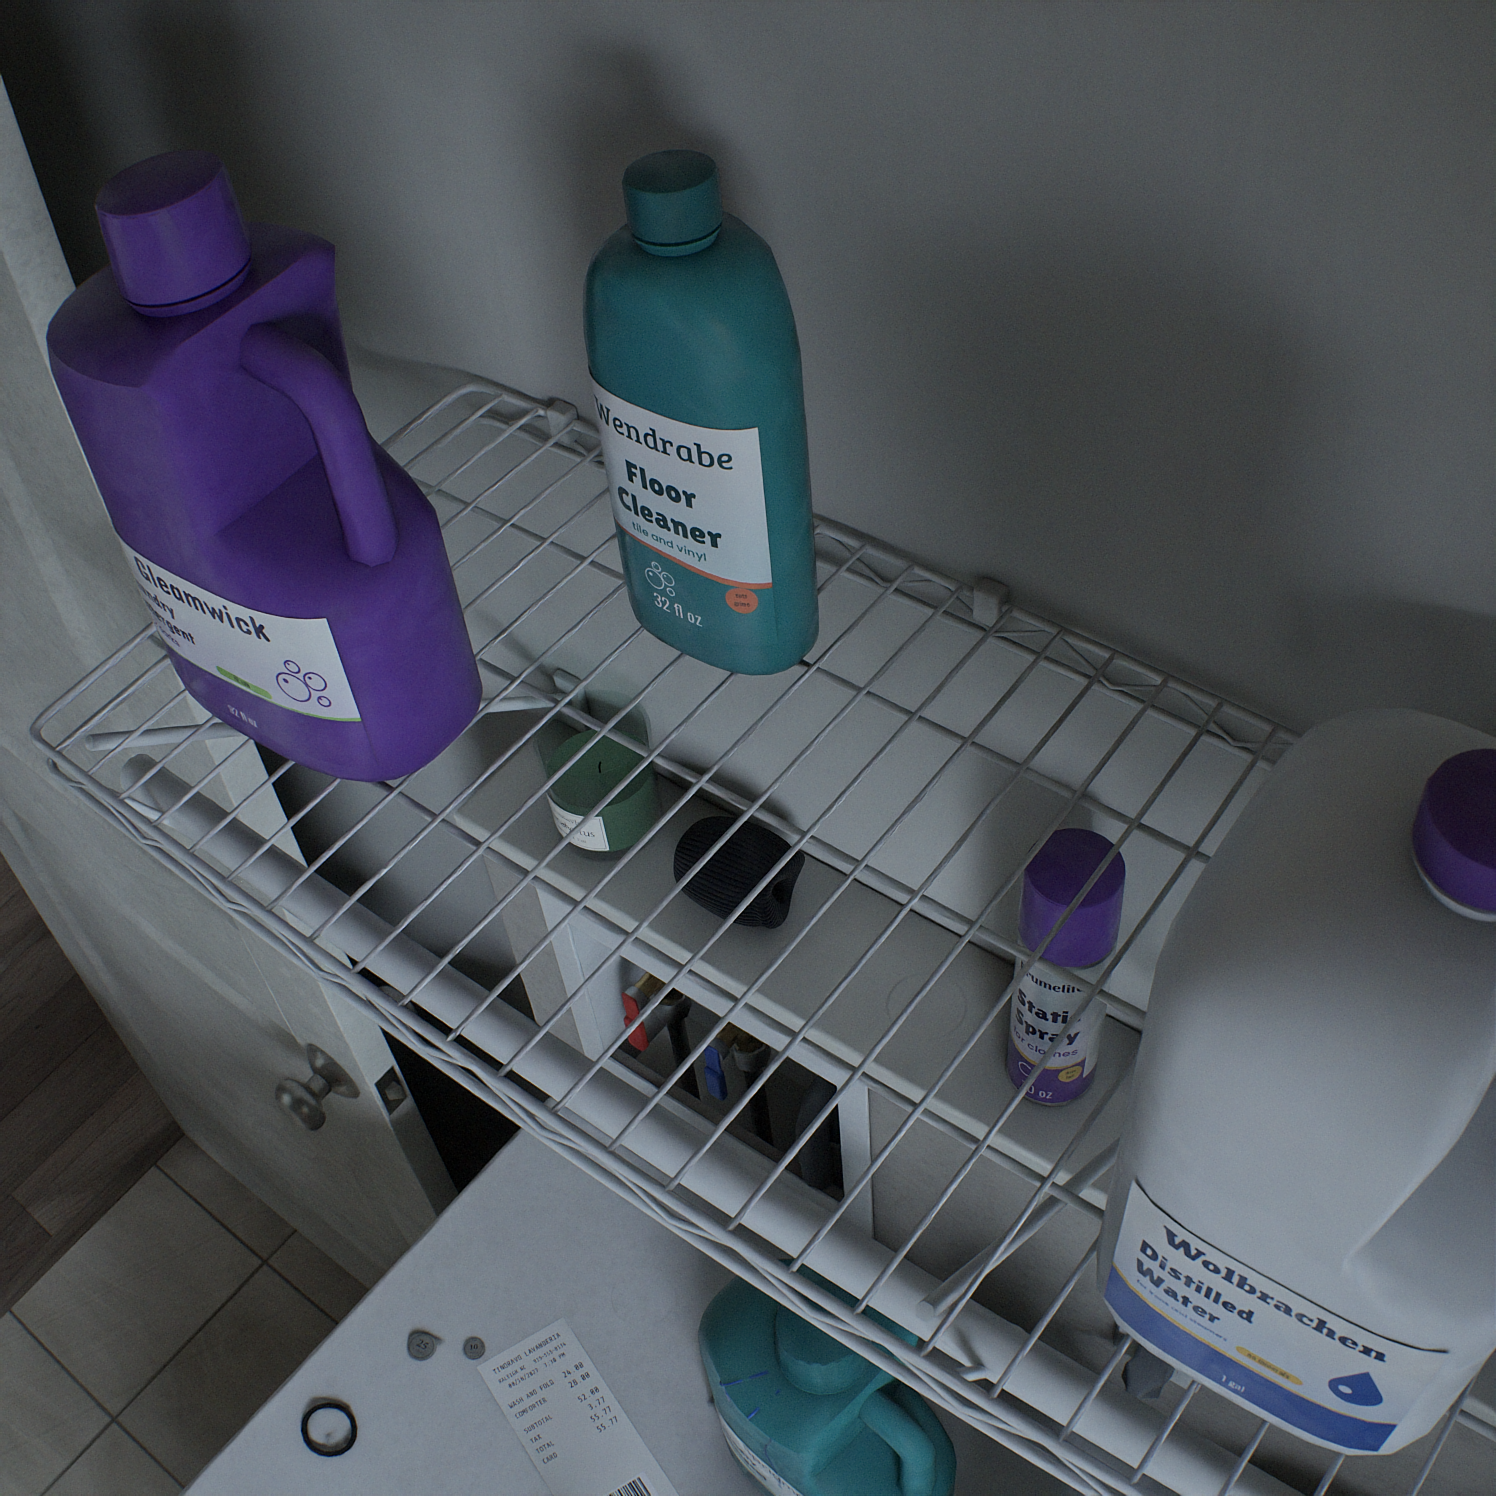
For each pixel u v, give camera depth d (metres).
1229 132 0.587
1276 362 0.645
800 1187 1.266
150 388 0.625
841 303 0.780
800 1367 0.940
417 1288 1.288
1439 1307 0.451
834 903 1.106
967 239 0.705
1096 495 0.758
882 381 0.798
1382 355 0.609
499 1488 1.171
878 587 0.890
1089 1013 0.920
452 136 0.874
